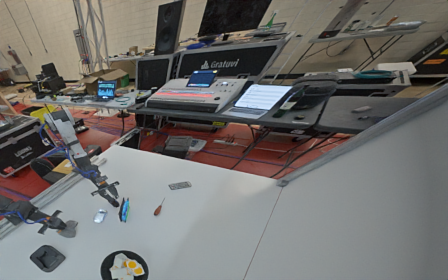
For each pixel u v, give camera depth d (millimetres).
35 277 541
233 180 687
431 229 203
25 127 1930
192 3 2948
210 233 547
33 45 5535
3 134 1799
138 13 3444
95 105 1952
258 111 1211
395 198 262
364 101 1093
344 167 412
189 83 1475
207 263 487
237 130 2251
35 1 4287
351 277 239
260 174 1656
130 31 3790
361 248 254
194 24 3163
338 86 1316
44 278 534
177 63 1792
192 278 466
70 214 704
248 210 582
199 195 662
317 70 2878
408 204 242
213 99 1305
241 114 1219
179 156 1360
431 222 207
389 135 360
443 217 201
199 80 1421
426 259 190
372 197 296
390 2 2097
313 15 2447
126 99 1889
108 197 592
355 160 396
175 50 1692
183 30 3316
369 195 303
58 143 2827
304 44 2712
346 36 2188
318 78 1096
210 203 628
